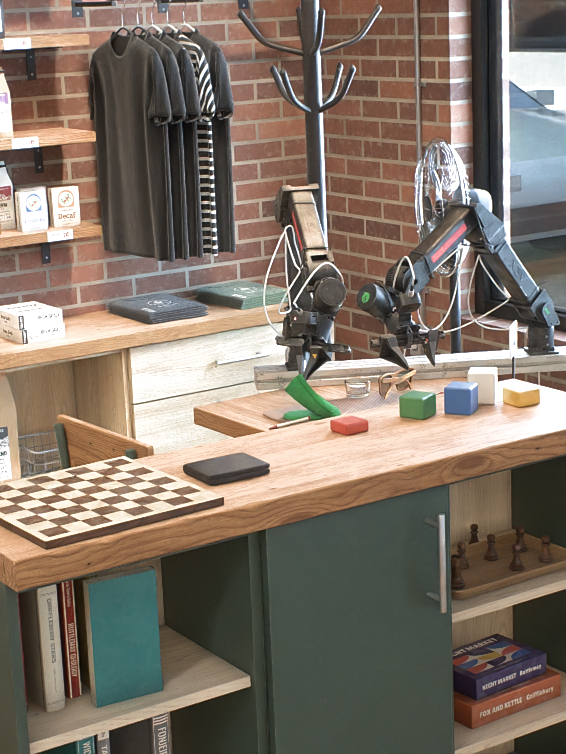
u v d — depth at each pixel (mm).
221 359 5442
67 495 2497
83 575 2366
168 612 2786
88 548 2317
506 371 3874
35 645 2476
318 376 3839
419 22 5413
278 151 5902
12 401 5220
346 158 5883
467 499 3140
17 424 5500
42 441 5563
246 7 5721
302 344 3525
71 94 5416
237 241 5872
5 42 4993
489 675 2951
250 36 5755
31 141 5096
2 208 5240
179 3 5579
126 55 5171
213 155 5277
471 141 5423
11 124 5088
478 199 4879
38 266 5458
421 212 5104
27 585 2273
